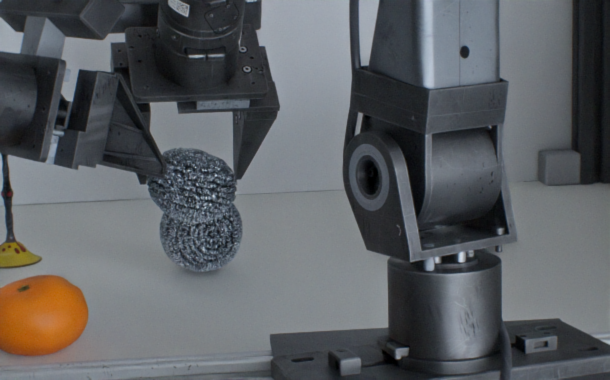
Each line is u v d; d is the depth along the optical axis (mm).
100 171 1442
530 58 1462
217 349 869
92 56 1419
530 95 1470
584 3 1416
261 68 965
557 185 1453
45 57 885
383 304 970
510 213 714
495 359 696
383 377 686
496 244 707
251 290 1025
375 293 1003
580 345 732
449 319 686
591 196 1380
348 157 710
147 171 929
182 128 1441
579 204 1338
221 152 1450
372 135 689
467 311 687
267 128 993
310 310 960
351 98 710
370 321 925
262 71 966
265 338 891
